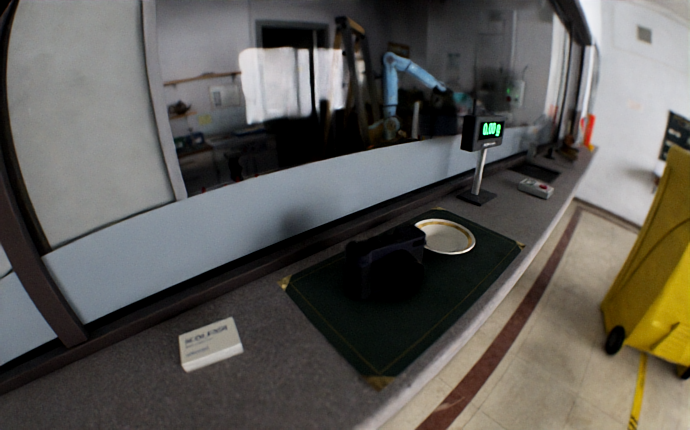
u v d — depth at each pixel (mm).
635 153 2316
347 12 3023
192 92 2377
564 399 1037
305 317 377
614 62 2065
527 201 731
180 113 2216
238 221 434
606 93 2352
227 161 2391
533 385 1148
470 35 3528
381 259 387
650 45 1496
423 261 485
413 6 3603
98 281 302
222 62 2429
